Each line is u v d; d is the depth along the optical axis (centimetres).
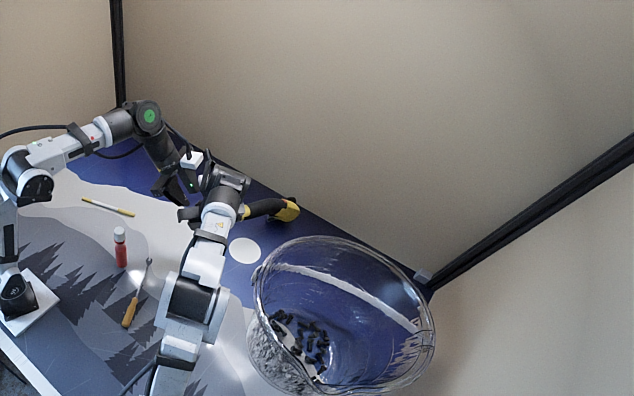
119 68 124.3
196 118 117.8
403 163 82.2
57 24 100.3
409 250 94.7
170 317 49.4
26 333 87.4
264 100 96.6
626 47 51.5
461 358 61.1
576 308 45.6
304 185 104.8
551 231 63.5
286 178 107.7
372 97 78.1
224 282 95.4
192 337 48.2
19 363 83.6
